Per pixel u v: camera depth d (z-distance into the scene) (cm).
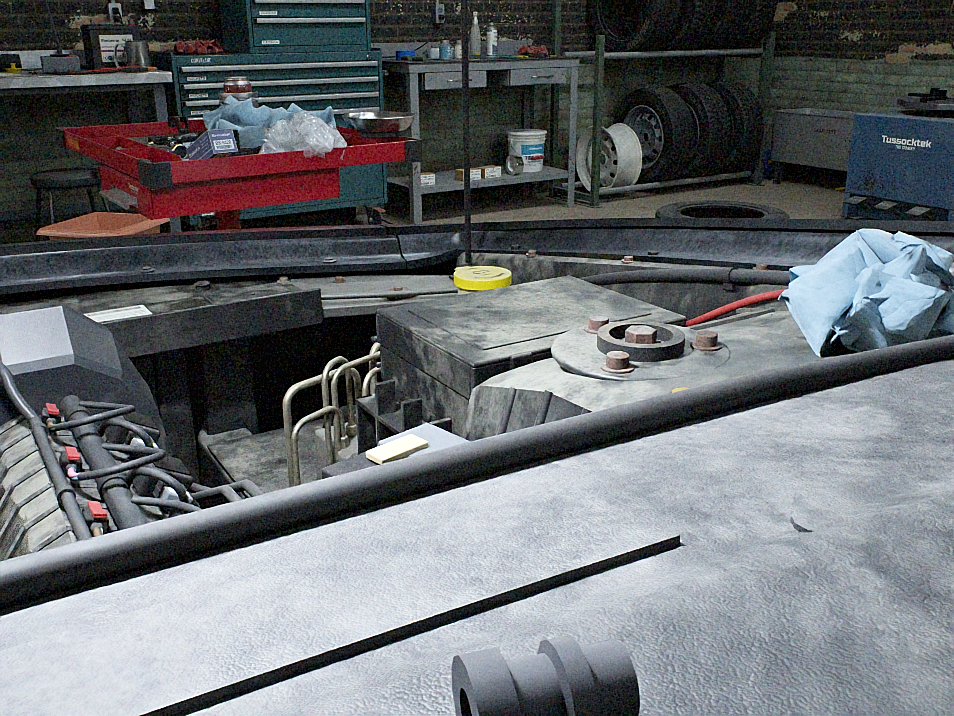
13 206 460.7
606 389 57.5
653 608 23.4
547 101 609.3
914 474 32.4
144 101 478.7
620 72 633.9
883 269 61.3
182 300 113.7
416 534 29.1
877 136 501.6
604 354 62.5
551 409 58.8
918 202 488.2
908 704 19.9
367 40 481.7
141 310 109.0
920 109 530.4
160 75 410.7
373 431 87.1
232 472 109.8
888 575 24.6
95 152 185.3
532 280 112.7
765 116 631.2
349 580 26.6
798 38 667.9
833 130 602.1
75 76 393.2
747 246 88.9
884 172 502.0
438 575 26.6
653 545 27.9
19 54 440.1
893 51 606.9
